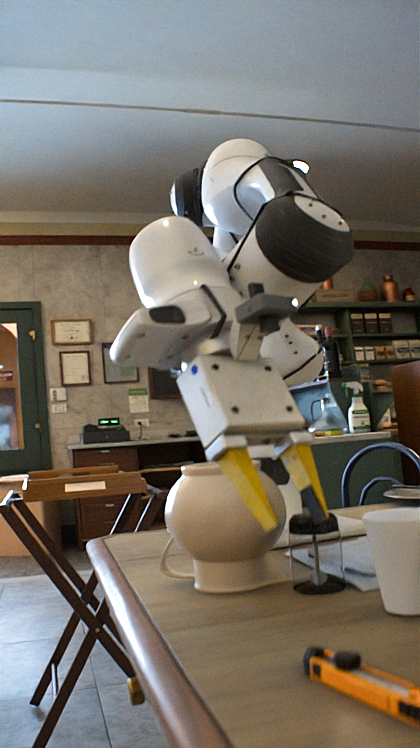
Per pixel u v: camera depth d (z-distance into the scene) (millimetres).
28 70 3148
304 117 3912
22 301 5090
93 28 2842
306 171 4804
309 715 360
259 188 678
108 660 2183
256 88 3519
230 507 658
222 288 539
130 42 2983
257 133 4103
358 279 5989
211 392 479
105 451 4550
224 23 2880
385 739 320
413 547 530
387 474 2577
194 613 600
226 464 462
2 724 1672
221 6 2747
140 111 3697
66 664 2159
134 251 589
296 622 548
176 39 2987
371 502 2540
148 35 2936
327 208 567
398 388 2836
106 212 5402
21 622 2717
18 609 2941
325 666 409
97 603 1904
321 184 5095
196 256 558
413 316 6084
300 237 540
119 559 897
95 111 3652
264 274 574
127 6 2698
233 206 741
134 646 523
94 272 5302
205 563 687
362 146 4396
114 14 2748
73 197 4999
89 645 1526
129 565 850
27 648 2353
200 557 682
